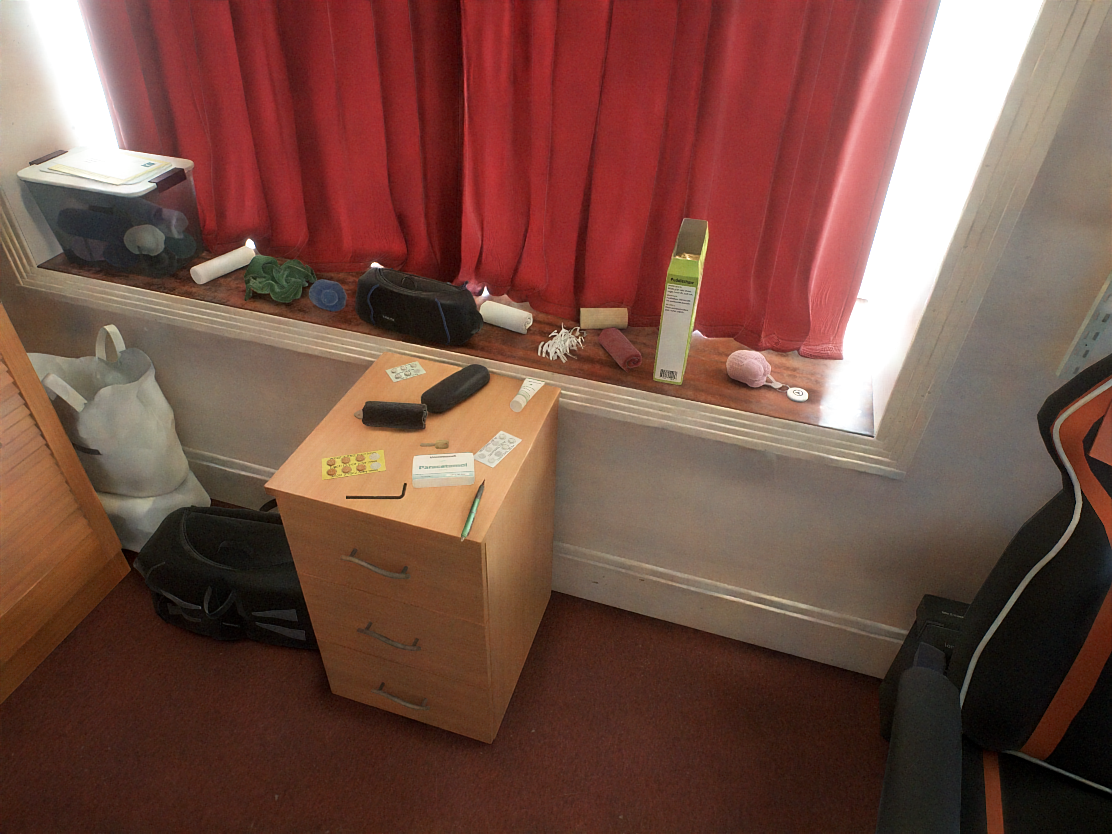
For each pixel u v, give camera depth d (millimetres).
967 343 1215
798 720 1643
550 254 1658
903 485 1416
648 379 1485
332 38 1551
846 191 1441
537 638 1788
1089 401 890
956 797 846
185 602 1674
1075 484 932
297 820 1450
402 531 1223
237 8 1562
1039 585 946
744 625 1762
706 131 1398
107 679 1672
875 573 1568
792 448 1415
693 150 1429
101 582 1822
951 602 1498
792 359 1557
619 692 1684
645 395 1460
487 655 1377
